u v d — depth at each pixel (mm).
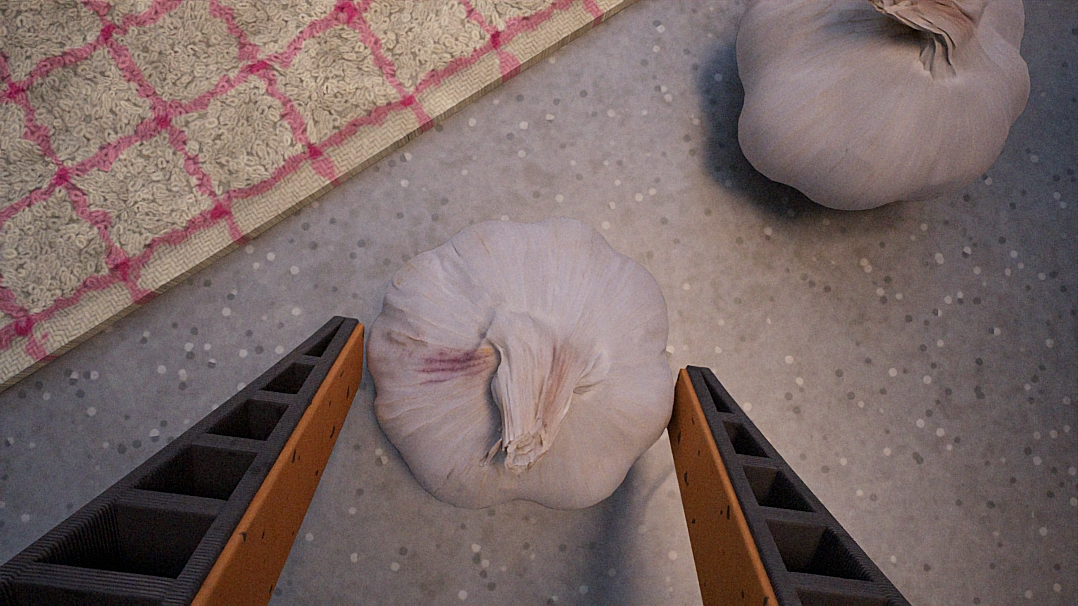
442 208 142
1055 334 146
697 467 99
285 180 137
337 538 133
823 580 73
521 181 143
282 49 140
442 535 134
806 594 72
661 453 138
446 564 134
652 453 138
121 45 138
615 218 144
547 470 104
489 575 134
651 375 105
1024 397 144
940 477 141
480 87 141
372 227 140
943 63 105
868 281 145
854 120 112
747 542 78
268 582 79
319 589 132
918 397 143
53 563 62
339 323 111
